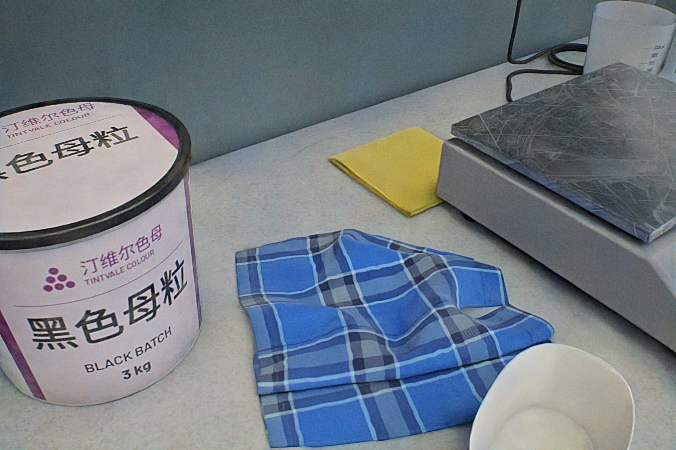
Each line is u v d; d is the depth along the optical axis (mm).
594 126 671
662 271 520
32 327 444
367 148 844
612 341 573
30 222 403
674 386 531
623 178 586
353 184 783
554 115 690
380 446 483
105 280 436
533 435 488
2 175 448
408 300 604
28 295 423
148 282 466
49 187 436
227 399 517
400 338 562
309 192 767
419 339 541
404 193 754
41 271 411
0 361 499
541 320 571
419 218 726
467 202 686
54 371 477
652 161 613
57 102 545
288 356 534
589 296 622
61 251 405
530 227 622
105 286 439
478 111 952
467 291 605
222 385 529
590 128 667
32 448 475
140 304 470
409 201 741
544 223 605
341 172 805
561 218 585
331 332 548
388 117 931
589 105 713
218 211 733
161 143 488
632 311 556
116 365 489
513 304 612
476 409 506
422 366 531
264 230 704
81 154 473
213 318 592
